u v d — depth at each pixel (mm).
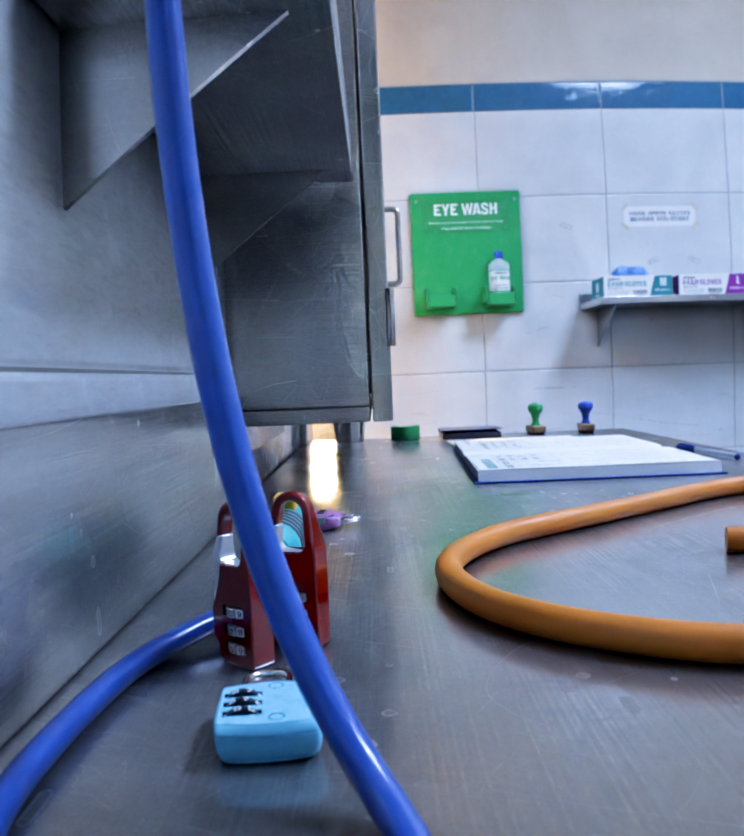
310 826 186
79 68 322
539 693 261
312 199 663
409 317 2668
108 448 344
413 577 427
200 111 438
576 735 228
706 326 2647
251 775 213
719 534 490
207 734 240
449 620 347
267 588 198
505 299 2552
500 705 253
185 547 473
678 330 2650
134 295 436
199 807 196
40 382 306
